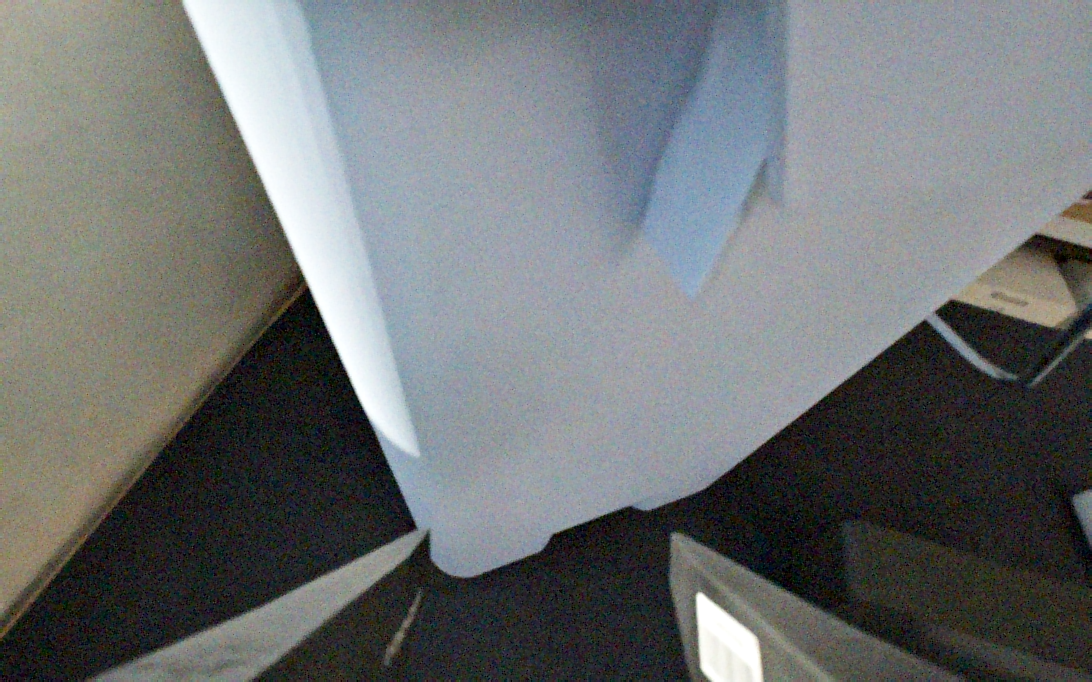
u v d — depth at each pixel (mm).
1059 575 343
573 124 64
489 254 78
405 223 70
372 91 54
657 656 290
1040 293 1263
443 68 53
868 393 418
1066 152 66
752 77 56
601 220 81
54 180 246
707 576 78
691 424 201
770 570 325
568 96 61
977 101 50
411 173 63
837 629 61
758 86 55
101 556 292
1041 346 466
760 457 372
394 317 88
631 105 65
